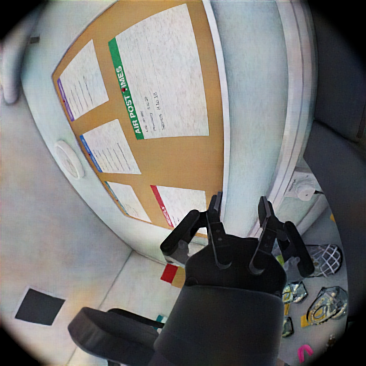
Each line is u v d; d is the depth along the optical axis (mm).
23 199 579
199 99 219
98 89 266
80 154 569
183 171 366
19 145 504
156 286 1480
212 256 86
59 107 385
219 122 237
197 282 70
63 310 667
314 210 252
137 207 651
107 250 1510
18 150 504
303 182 207
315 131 99
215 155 293
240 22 88
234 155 286
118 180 545
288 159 206
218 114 226
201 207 445
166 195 475
